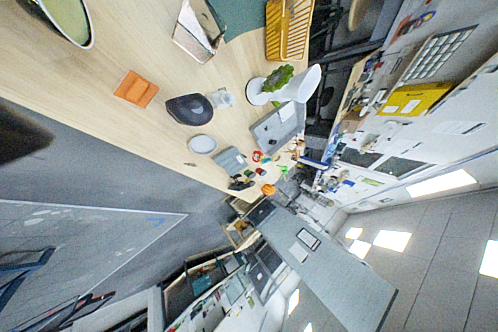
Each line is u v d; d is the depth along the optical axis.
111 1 0.181
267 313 3.624
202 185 1.635
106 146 0.817
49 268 1.023
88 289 1.414
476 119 1.247
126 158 0.926
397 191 2.788
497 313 0.974
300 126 0.765
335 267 1.485
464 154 1.529
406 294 1.589
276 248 1.826
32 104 0.188
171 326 1.932
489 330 0.950
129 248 1.454
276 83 0.300
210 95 0.302
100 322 1.952
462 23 0.920
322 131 2.190
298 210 7.068
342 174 3.640
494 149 1.315
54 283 1.122
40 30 0.162
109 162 0.875
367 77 1.229
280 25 0.291
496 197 1.564
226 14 0.267
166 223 1.613
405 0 0.716
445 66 1.111
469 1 0.848
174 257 2.272
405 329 1.360
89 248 1.143
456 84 1.152
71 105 0.210
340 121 1.712
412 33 1.080
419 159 1.915
